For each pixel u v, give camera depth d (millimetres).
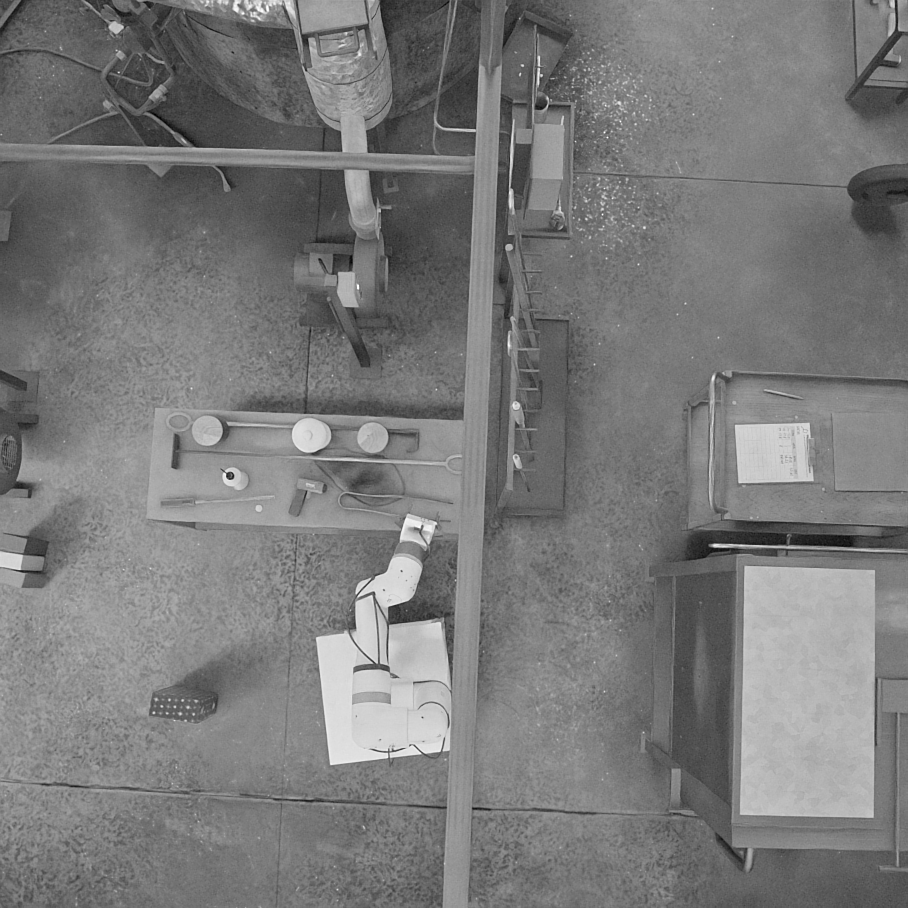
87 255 4564
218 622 4345
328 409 4469
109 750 4272
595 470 4432
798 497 3613
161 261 4560
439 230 4578
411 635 3684
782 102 4663
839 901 4186
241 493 3676
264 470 3687
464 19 4095
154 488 3679
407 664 3671
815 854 4213
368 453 3695
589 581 4368
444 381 4485
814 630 2936
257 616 4348
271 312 4527
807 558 2967
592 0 4731
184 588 4364
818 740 2894
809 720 2901
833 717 2902
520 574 4372
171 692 4102
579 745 4276
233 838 4223
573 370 4492
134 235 4577
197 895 4191
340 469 3688
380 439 3573
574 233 4576
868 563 2964
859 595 2949
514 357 3094
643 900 4189
